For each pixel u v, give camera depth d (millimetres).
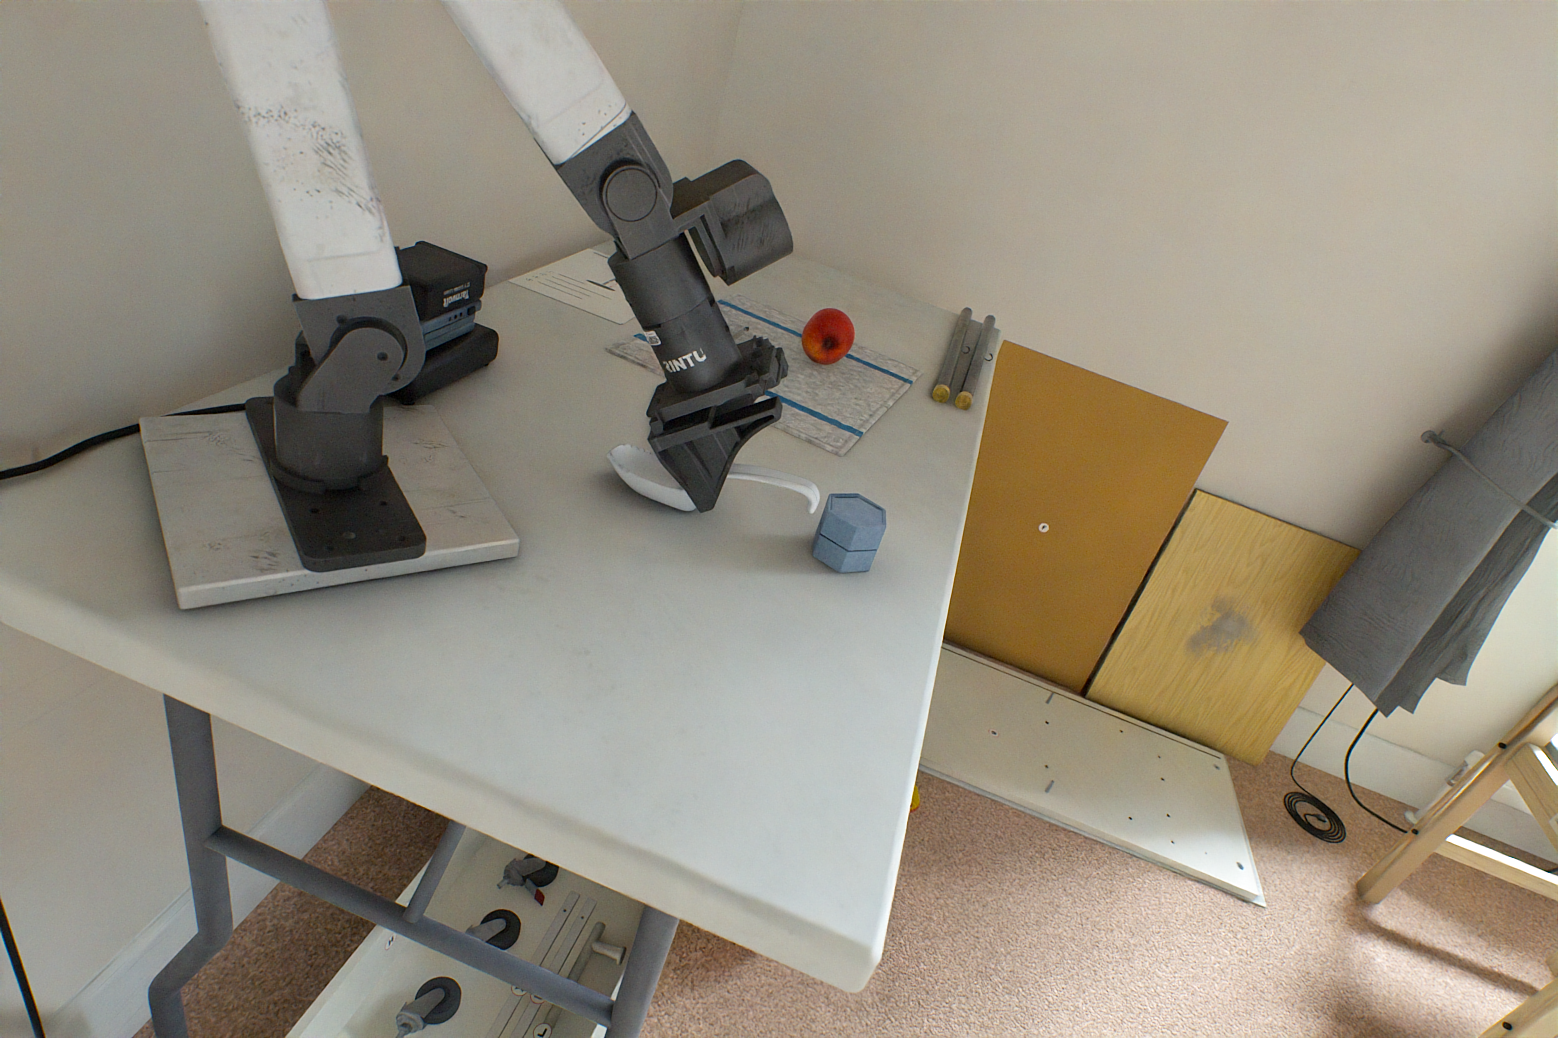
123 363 619
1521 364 1460
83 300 573
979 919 1323
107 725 732
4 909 700
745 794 486
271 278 721
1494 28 1272
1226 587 1725
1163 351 1595
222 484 549
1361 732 1801
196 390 690
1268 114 1389
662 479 725
